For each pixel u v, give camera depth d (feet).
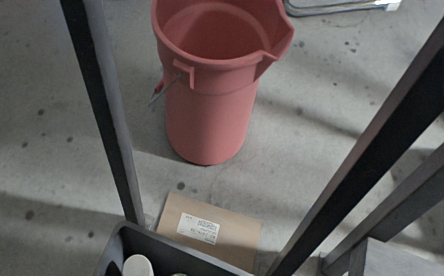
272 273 2.126
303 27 3.502
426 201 1.477
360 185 1.191
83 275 2.462
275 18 2.115
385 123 0.958
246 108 2.386
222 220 2.592
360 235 1.910
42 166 2.856
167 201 2.668
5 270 2.488
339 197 1.288
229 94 2.146
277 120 3.013
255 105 3.087
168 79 2.280
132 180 2.025
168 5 2.282
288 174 2.782
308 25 3.513
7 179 2.809
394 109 0.917
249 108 2.441
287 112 3.048
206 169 2.816
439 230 2.556
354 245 1.974
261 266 2.449
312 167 2.805
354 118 3.006
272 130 2.968
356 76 3.211
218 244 2.513
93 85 1.376
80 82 3.240
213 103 2.198
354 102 3.081
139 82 3.228
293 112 3.046
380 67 3.252
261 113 3.048
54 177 2.809
